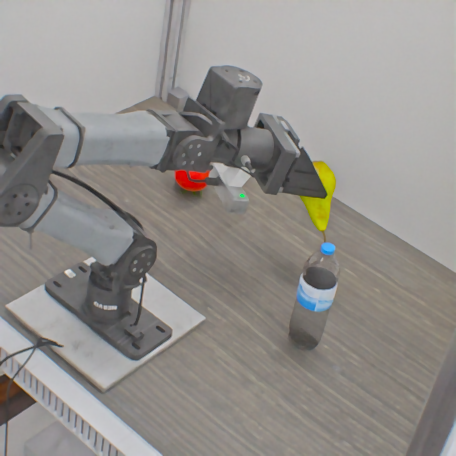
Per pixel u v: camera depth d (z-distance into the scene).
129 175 1.672
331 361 1.413
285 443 1.290
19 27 1.515
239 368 1.376
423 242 1.621
